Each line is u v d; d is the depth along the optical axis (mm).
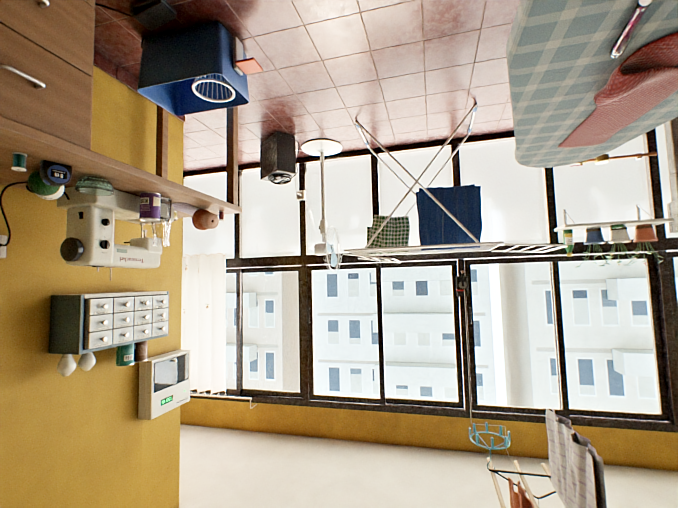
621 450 2392
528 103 512
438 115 2408
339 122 2476
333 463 2523
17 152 948
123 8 1420
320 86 2016
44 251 1411
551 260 2597
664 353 2398
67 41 981
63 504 1437
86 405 1549
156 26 1449
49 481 1390
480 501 2048
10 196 1305
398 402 2844
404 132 2670
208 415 3238
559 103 515
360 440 2859
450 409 2711
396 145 2926
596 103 478
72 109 985
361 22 1527
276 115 2351
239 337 3223
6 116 830
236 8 1434
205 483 2310
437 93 2126
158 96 1695
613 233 2379
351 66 1837
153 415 1802
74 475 1485
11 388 1280
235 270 3284
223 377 3136
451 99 2198
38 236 1392
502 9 1473
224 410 3199
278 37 1608
